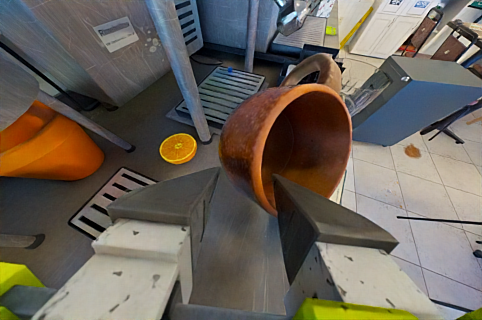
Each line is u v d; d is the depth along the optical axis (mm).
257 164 63
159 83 434
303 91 67
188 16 359
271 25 409
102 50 225
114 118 345
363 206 1108
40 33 181
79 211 210
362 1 2430
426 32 1400
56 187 247
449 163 1350
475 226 1044
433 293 835
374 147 1439
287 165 148
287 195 66
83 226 199
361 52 2610
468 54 2240
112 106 353
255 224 221
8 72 132
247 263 194
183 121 326
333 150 109
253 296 176
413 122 1117
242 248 203
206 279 184
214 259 196
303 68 104
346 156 101
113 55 241
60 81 284
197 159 285
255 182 66
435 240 988
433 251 952
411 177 1258
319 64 89
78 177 247
